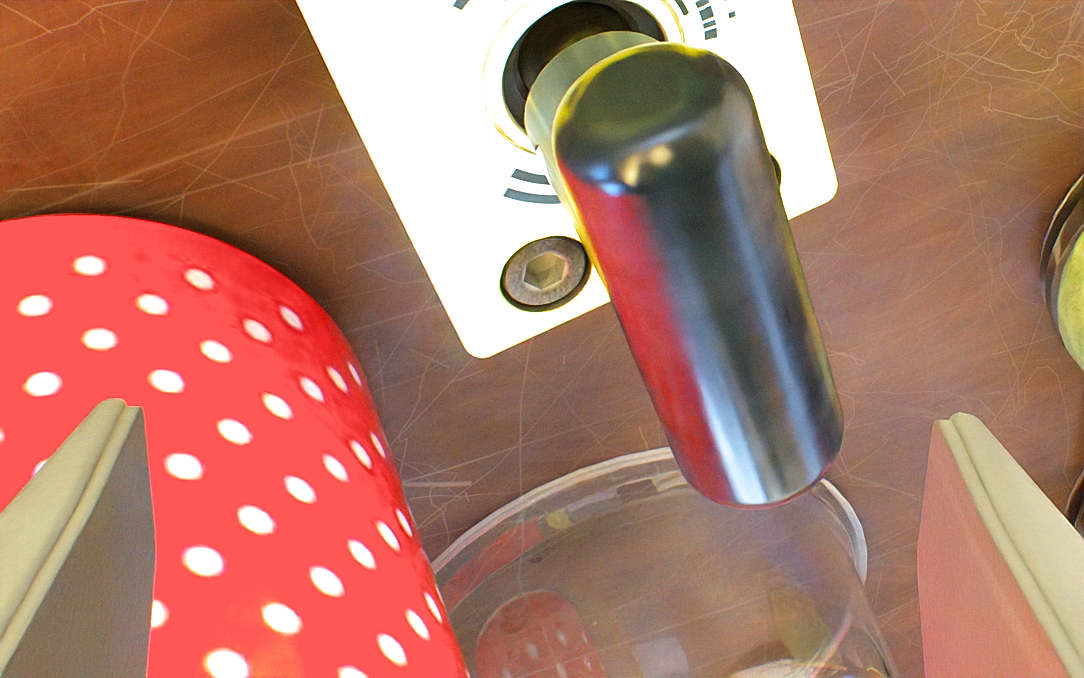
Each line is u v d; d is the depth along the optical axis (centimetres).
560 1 21.8
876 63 34.5
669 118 17.3
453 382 34.8
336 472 26.7
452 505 36.8
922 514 11.4
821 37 33.5
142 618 10.3
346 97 21.6
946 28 34.7
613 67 18.1
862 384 40.1
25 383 24.6
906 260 38.2
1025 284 40.4
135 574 10.1
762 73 24.0
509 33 21.8
